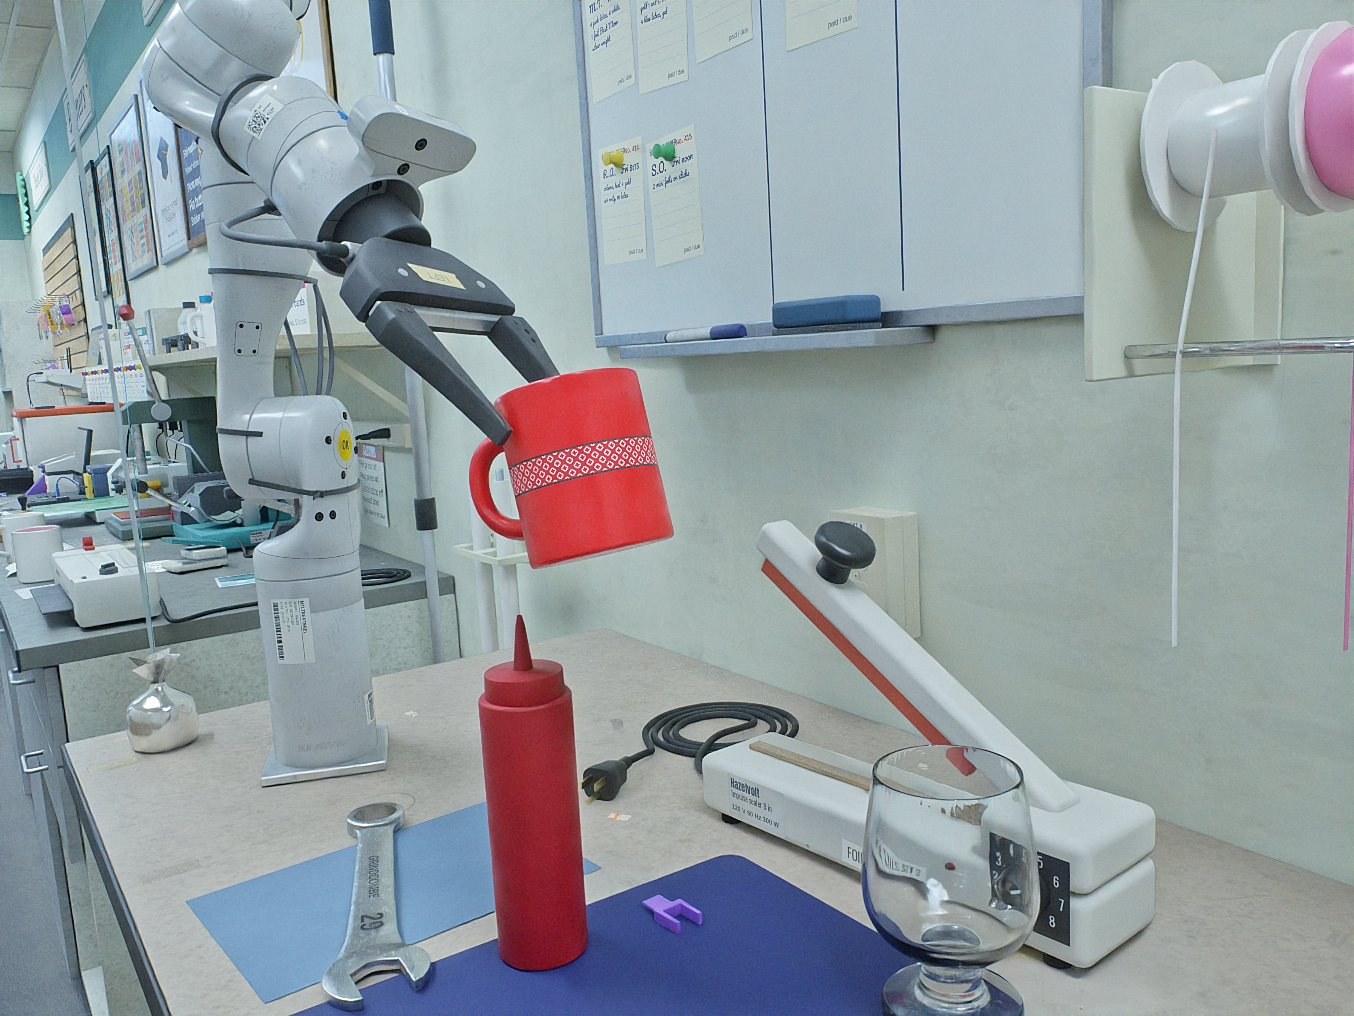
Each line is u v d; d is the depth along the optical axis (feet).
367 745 3.340
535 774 2.063
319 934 2.338
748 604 3.954
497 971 2.136
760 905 2.330
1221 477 2.434
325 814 2.976
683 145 3.852
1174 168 2.009
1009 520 2.935
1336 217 2.171
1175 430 1.927
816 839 2.507
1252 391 2.353
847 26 3.133
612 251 4.327
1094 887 1.993
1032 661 2.932
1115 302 2.045
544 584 5.303
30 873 9.502
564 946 2.132
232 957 2.266
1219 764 2.527
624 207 4.215
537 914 2.105
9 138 24.035
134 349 10.470
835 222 3.278
